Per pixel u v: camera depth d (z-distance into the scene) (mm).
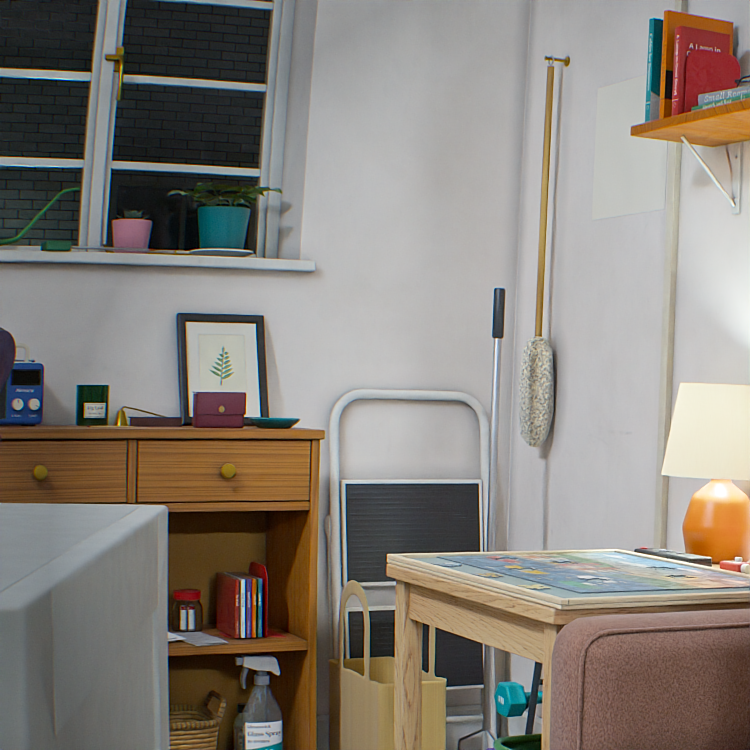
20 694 794
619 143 3347
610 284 3391
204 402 3108
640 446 3303
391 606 3593
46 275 3141
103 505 1497
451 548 3673
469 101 3631
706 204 3077
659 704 2058
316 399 3517
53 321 3163
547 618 2123
